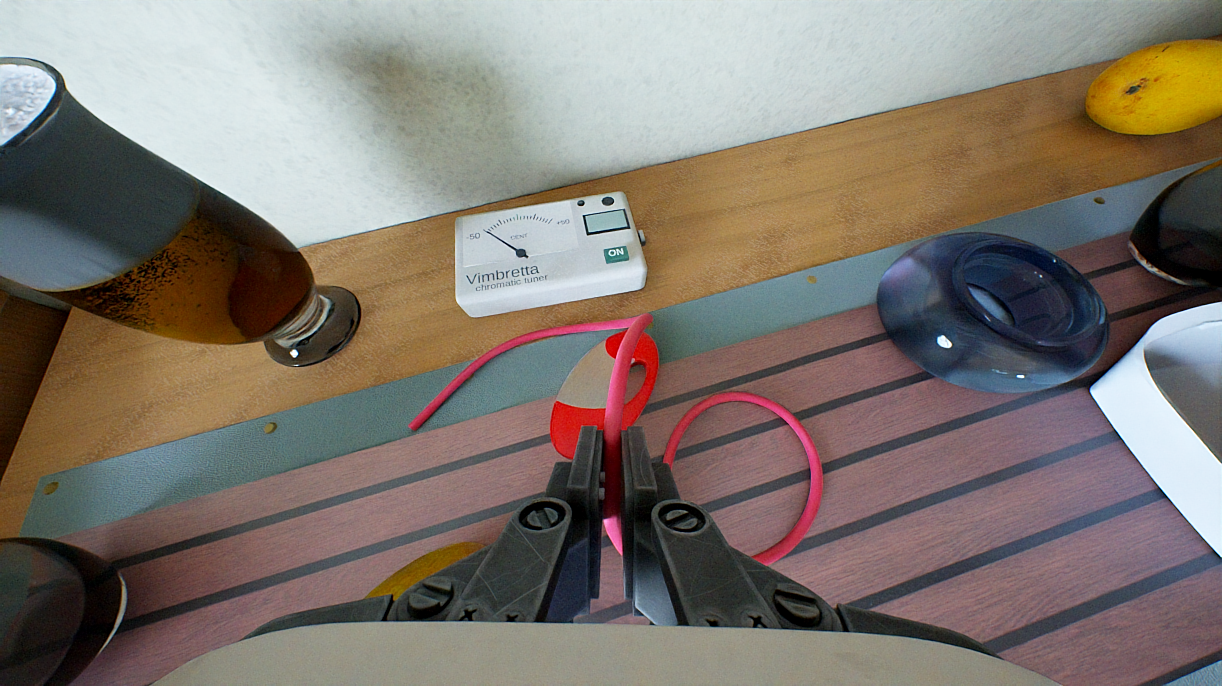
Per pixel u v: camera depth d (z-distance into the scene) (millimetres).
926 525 182
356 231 285
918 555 176
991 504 185
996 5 264
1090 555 174
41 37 150
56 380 237
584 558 69
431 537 186
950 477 191
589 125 259
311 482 200
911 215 274
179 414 224
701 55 236
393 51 188
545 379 223
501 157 262
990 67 319
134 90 173
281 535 189
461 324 245
